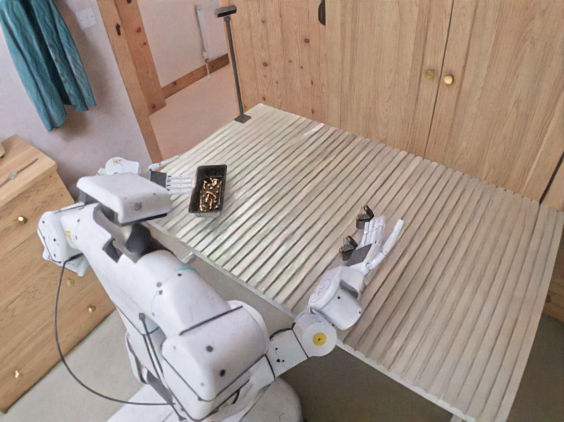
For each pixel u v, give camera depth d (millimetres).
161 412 1159
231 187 1407
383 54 1380
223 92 3580
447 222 1207
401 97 1450
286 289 1059
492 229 1153
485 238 1144
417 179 1355
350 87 1571
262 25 2160
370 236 931
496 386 804
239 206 1323
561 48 976
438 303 984
